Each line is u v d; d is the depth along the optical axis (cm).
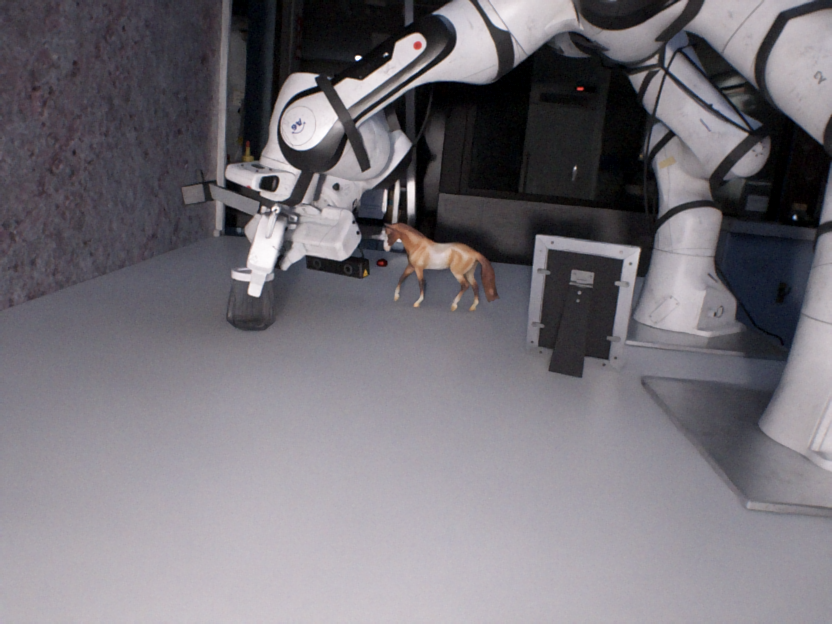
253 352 86.6
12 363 74.3
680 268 116.4
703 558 49.0
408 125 230.7
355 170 86.2
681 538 51.5
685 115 107.7
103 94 116.2
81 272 115.3
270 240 86.4
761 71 65.8
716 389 86.7
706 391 85.5
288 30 421.8
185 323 96.7
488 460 62.0
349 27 784.6
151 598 39.2
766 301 215.5
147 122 134.7
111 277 121.2
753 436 71.5
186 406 67.5
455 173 391.5
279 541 46.2
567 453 65.2
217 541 45.5
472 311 122.2
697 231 114.4
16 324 88.4
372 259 169.0
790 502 57.0
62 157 105.7
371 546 46.7
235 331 95.2
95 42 111.7
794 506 56.7
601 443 68.4
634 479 60.9
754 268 212.9
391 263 165.8
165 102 142.3
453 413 72.6
